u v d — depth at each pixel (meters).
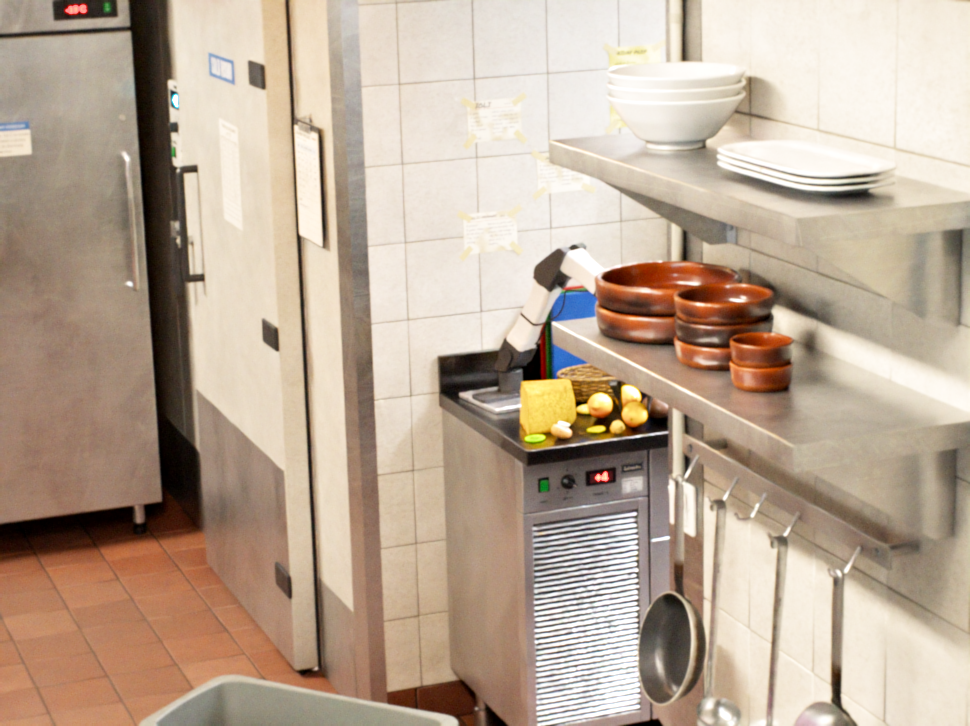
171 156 7.398
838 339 3.079
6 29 6.963
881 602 3.049
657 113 3.087
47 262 7.163
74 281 7.209
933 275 2.750
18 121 7.030
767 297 3.023
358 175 5.530
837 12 2.980
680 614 3.502
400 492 5.766
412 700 5.913
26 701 6.171
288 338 6.042
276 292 6.002
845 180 2.701
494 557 5.486
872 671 3.095
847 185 2.742
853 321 3.034
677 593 3.457
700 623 3.411
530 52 5.626
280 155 5.920
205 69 6.465
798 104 3.110
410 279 5.644
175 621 6.761
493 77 5.607
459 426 5.622
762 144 2.964
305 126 5.751
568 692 5.419
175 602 6.926
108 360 7.309
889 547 2.893
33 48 6.997
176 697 6.167
